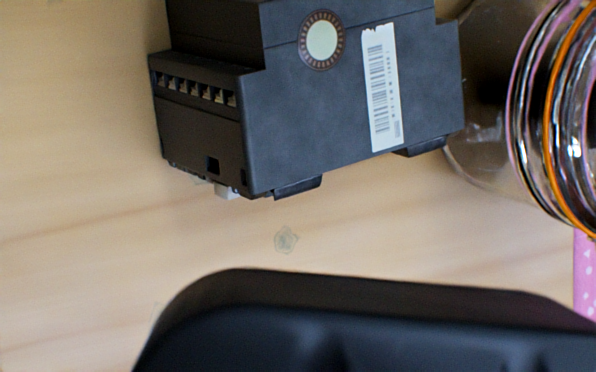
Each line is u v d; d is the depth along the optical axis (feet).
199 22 1.274
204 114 1.236
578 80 1.314
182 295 0.338
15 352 1.319
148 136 1.360
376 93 1.242
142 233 1.379
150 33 1.339
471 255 1.667
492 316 0.298
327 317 0.284
